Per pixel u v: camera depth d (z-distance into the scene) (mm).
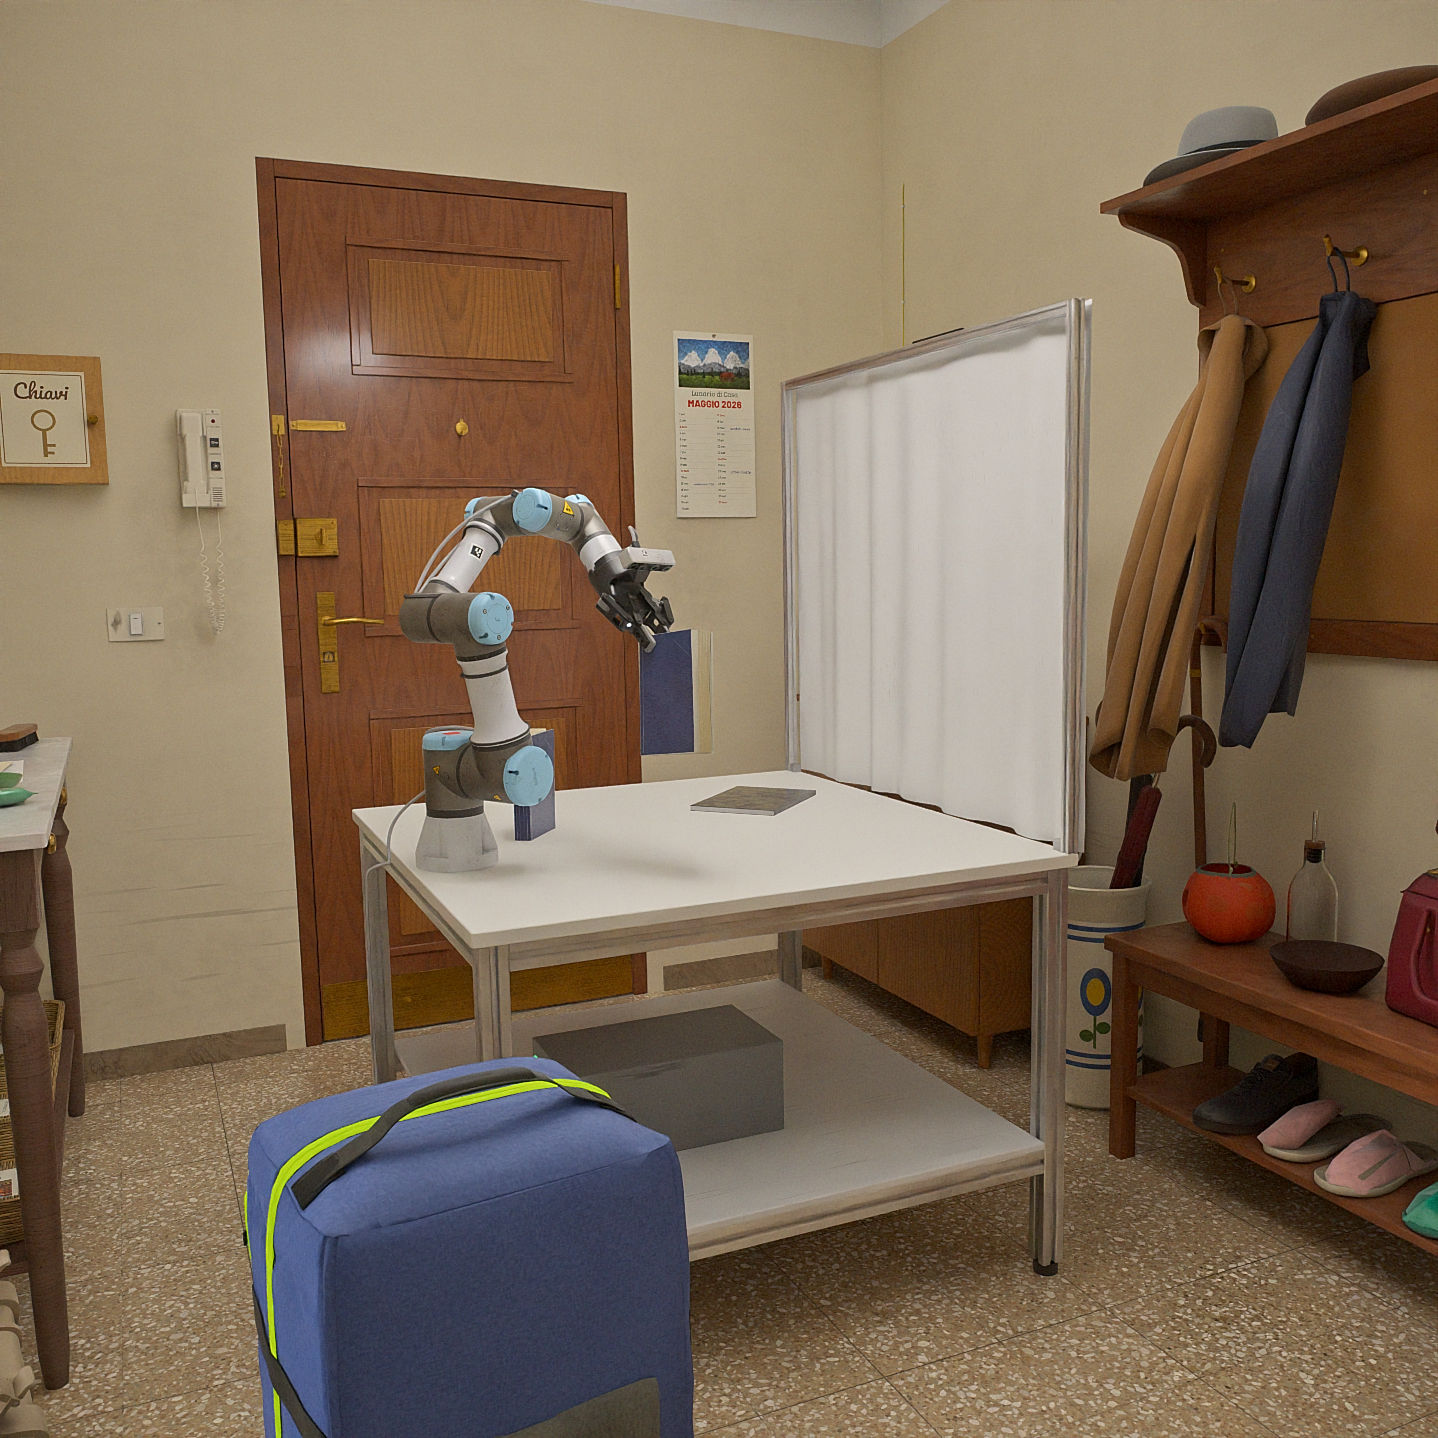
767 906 1865
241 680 3113
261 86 3000
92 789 3005
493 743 1944
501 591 3343
